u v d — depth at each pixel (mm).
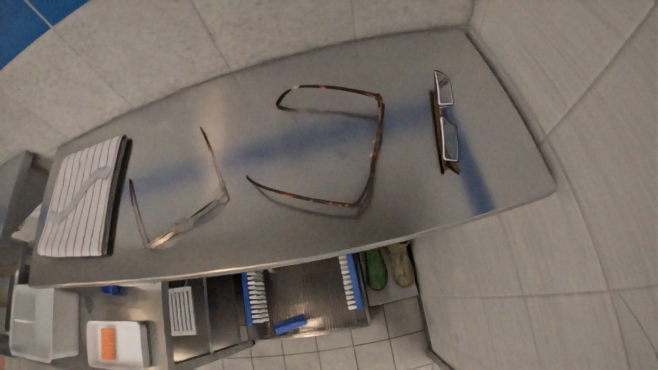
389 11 343
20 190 372
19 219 389
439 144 289
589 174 212
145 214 316
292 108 346
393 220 268
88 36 263
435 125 305
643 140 141
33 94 300
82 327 743
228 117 358
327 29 360
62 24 232
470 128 296
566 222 259
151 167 347
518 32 267
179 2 271
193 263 279
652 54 114
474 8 340
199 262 279
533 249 336
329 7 327
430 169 284
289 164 312
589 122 199
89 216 320
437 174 280
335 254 270
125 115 411
